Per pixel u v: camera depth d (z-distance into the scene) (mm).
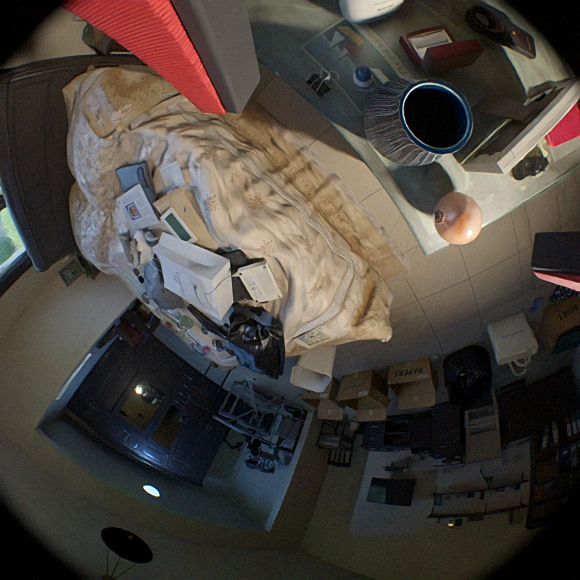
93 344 1670
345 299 933
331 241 1003
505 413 1229
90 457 1605
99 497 838
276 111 832
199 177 658
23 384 837
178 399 3740
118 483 1523
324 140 870
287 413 4271
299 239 824
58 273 1518
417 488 1680
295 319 926
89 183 694
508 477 805
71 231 1207
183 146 609
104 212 943
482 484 1031
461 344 1355
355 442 3103
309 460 2848
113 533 352
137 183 738
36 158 463
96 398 2586
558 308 669
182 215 792
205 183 662
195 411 2538
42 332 1225
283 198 860
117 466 2018
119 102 440
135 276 1406
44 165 552
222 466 4018
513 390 1311
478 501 879
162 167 698
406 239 1049
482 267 929
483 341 1243
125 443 2534
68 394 1956
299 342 1059
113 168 714
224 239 777
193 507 2192
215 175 668
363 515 1802
